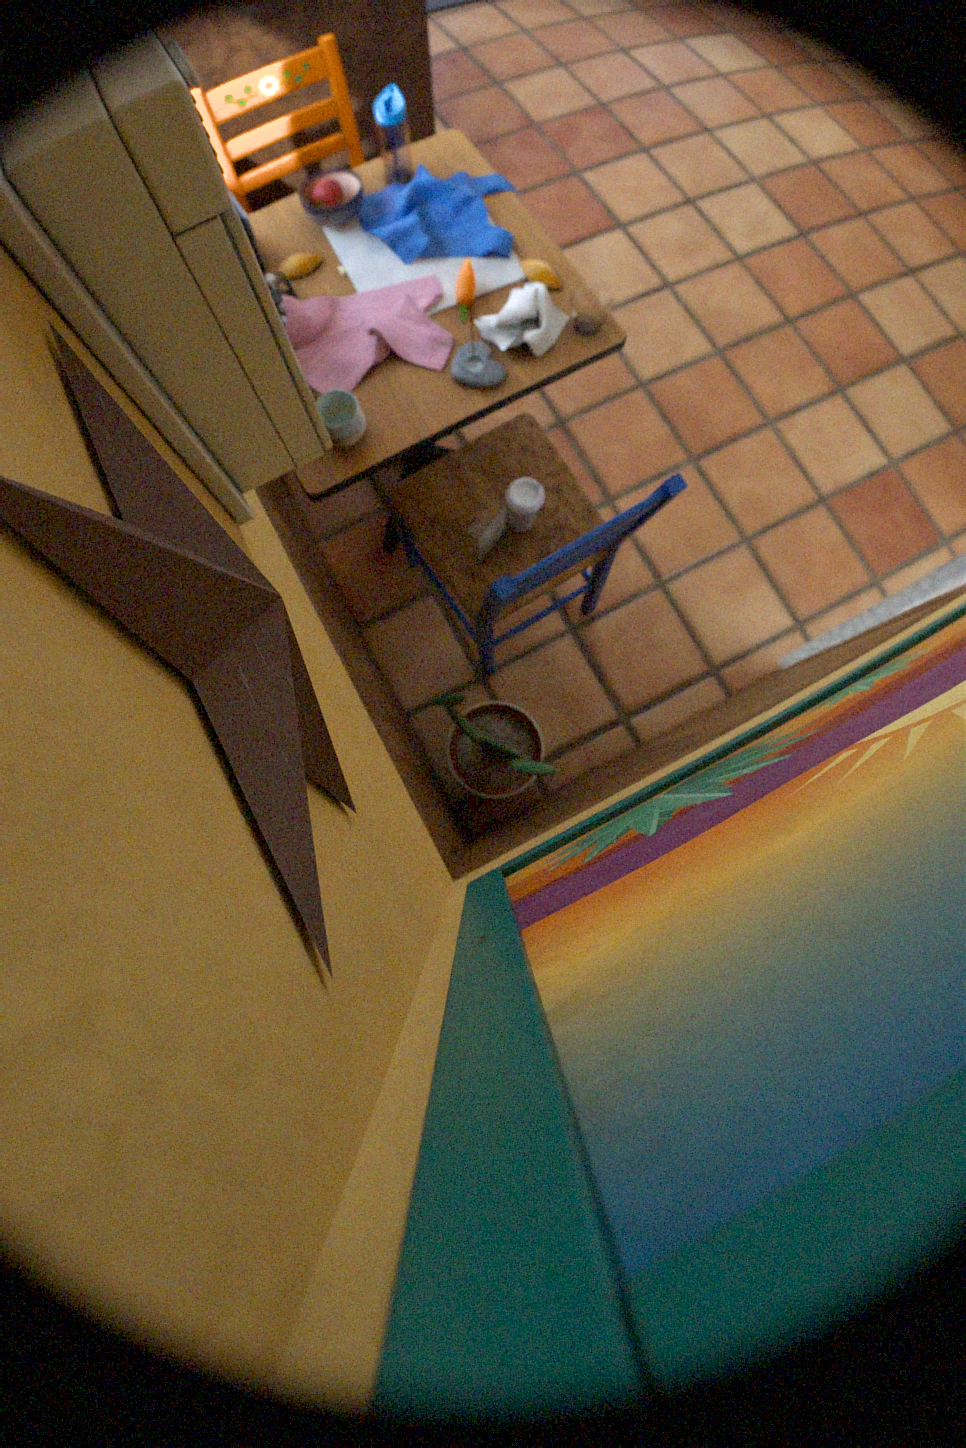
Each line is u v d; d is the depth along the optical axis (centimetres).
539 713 193.8
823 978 14.9
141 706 23.1
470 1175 12.6
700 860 32.0
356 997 29.3
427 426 128.5
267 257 136.8
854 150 232.8
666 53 243.2
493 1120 14.6
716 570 200.7
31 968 11.7
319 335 131.8
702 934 22.2
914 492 205.1
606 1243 9.1
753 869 26.1
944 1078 9.5
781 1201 7.9
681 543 202.3
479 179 139.5
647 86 238.6
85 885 14.8
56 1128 10.1
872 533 202.2
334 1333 11.6
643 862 38.3
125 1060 12.9
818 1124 10.2
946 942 13.3
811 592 199.1
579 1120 14.5
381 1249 14.3
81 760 17.4
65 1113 10.5
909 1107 8.2
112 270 37.3
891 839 20.9
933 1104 8.0
